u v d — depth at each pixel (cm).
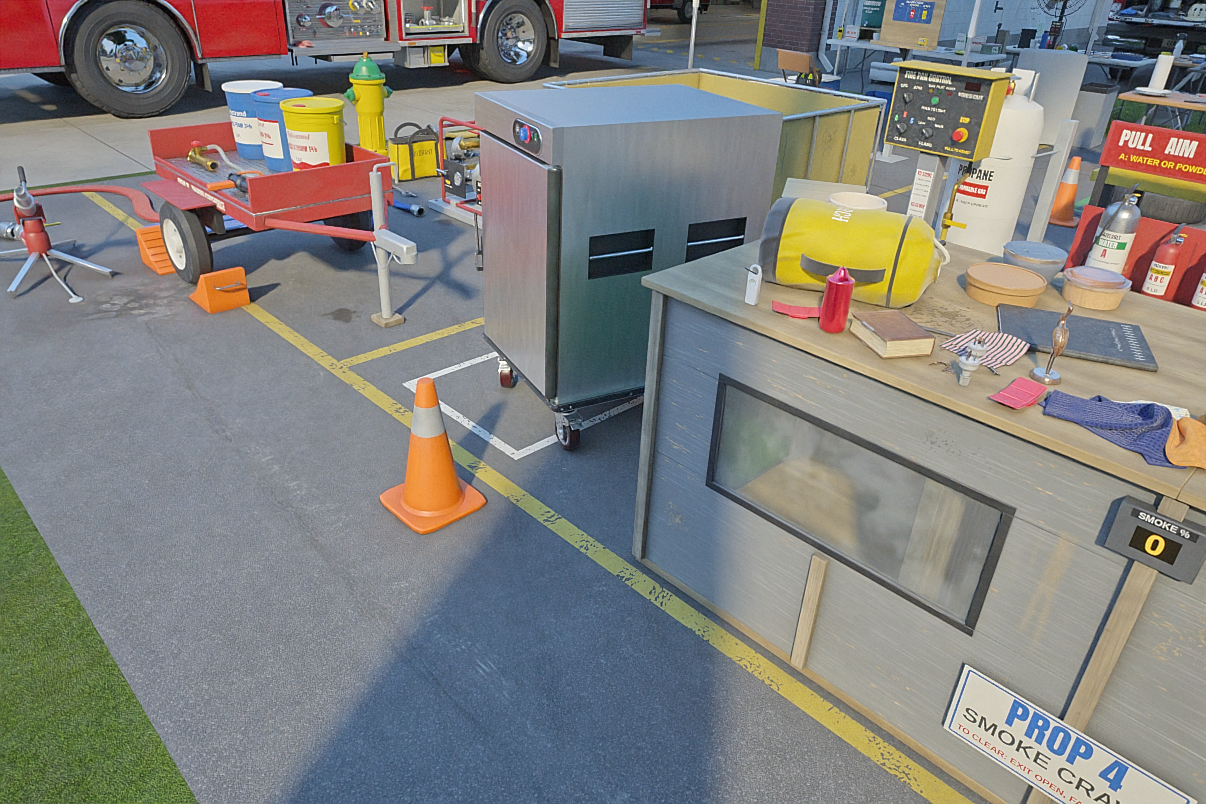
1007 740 178.1
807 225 200.4
